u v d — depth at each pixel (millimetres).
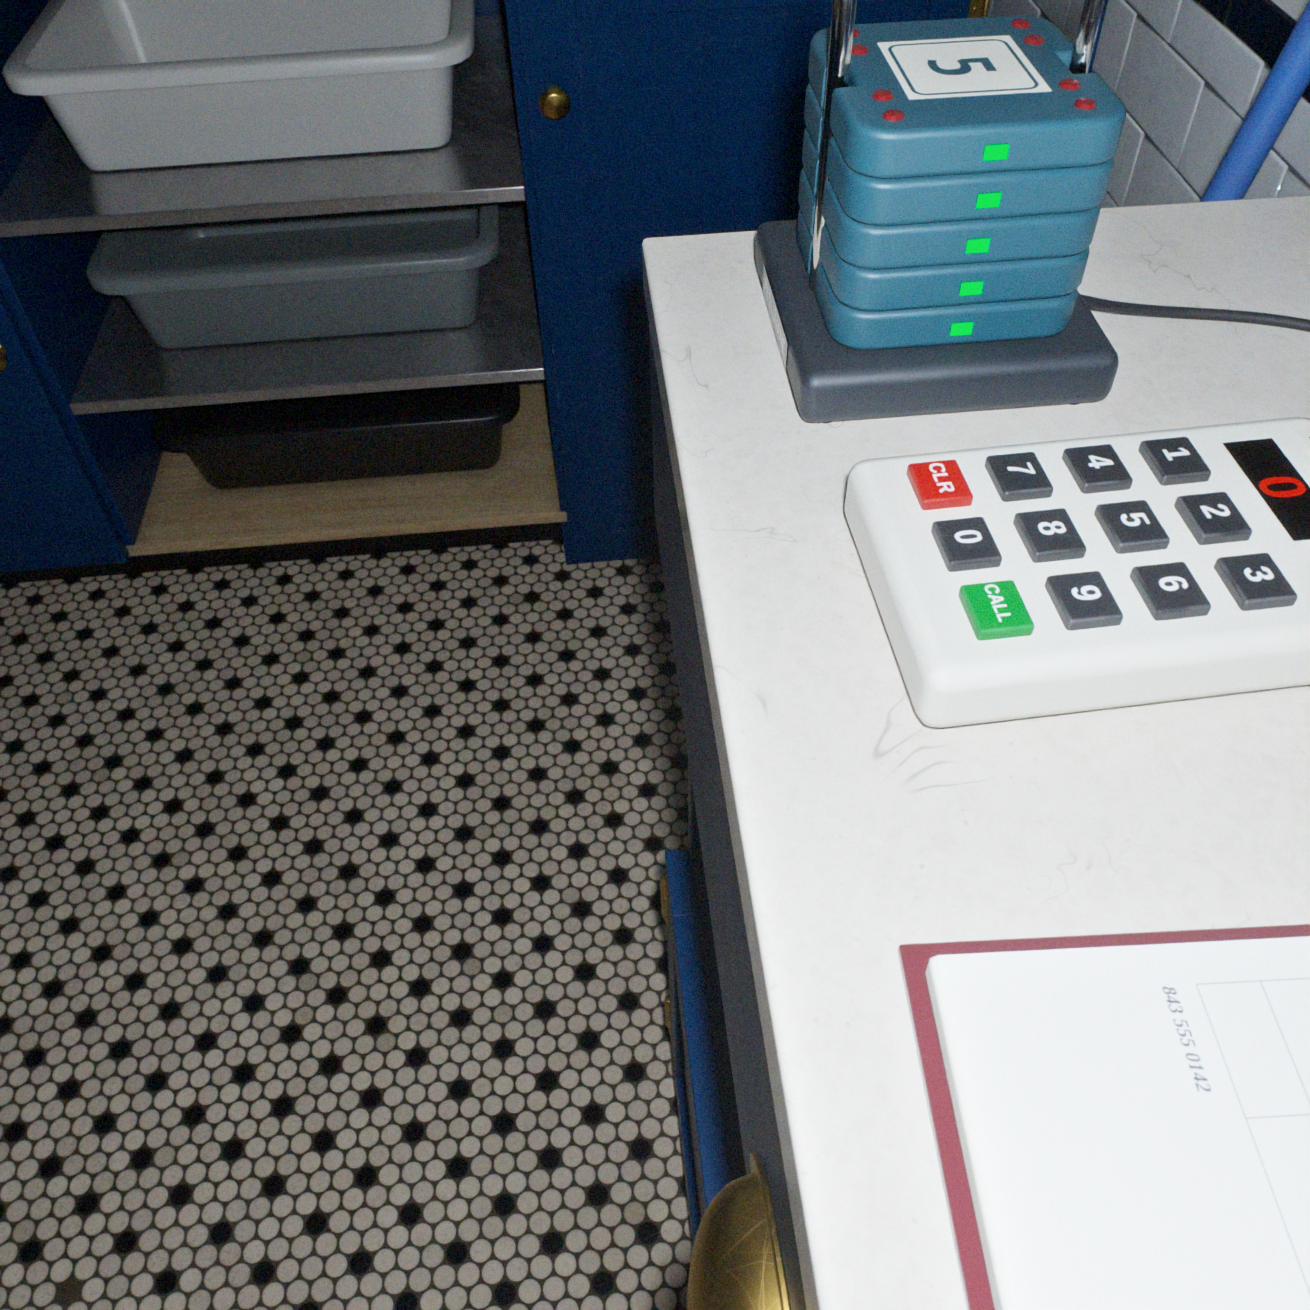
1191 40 993
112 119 1348
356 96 1354
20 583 1810
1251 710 359
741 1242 339
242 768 1562
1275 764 346
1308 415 457
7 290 1389
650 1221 1171
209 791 1538
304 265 1480
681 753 1562
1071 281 432
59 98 1321
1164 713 359
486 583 1787
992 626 339
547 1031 1307
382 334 1604
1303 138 855
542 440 1841
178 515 1742
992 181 399
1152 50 1060
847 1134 277
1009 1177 257
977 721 349
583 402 1564
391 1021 1319
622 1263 1146
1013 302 437
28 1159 1224
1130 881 321
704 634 399
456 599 1765
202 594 1785
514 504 1740
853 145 393
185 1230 1174
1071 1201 253
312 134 1388
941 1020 284
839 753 352
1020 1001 284
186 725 1613
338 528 1714
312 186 1368
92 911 1421
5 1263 1156
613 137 1311
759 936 314
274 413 1899
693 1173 1063
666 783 1530
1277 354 484
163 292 1509
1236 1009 282
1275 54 878
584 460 1636
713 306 518
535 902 1417
